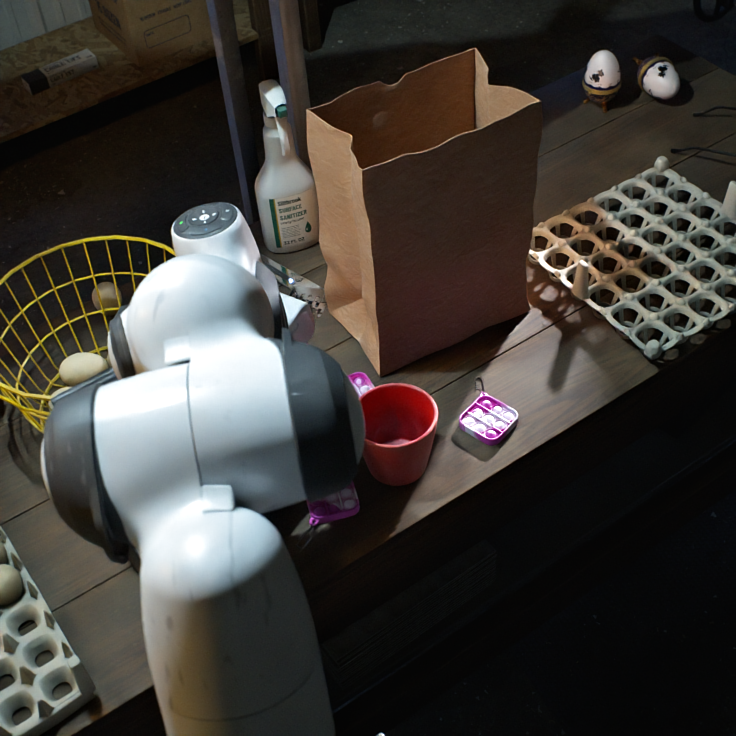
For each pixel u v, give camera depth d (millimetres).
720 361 1615
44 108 3165
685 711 1965
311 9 3517
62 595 1332
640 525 1833
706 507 1941
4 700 1216
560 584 1766
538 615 1783
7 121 3132
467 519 1445
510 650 2076
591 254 1677
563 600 1807
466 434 1462
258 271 1133
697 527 2232
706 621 2085
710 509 2260
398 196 1342
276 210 1677
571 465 1529
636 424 1573
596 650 2060
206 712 674
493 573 1715
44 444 719
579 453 1522
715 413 1962
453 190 1381
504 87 1400
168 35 3280
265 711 679
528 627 1787
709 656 2035
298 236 1722
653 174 1769
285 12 1690
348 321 1600
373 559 1365
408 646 1687
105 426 708
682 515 1896
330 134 1370
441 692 1736
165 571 662
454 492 1398
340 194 1429
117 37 3324
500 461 1427
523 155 1401
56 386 1576
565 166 1849
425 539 1411
